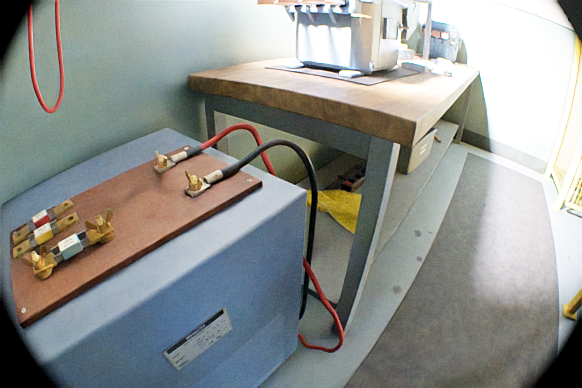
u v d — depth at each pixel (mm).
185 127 778
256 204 407
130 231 322
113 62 528
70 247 255
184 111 755
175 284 280
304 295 682
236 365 448
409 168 1371
